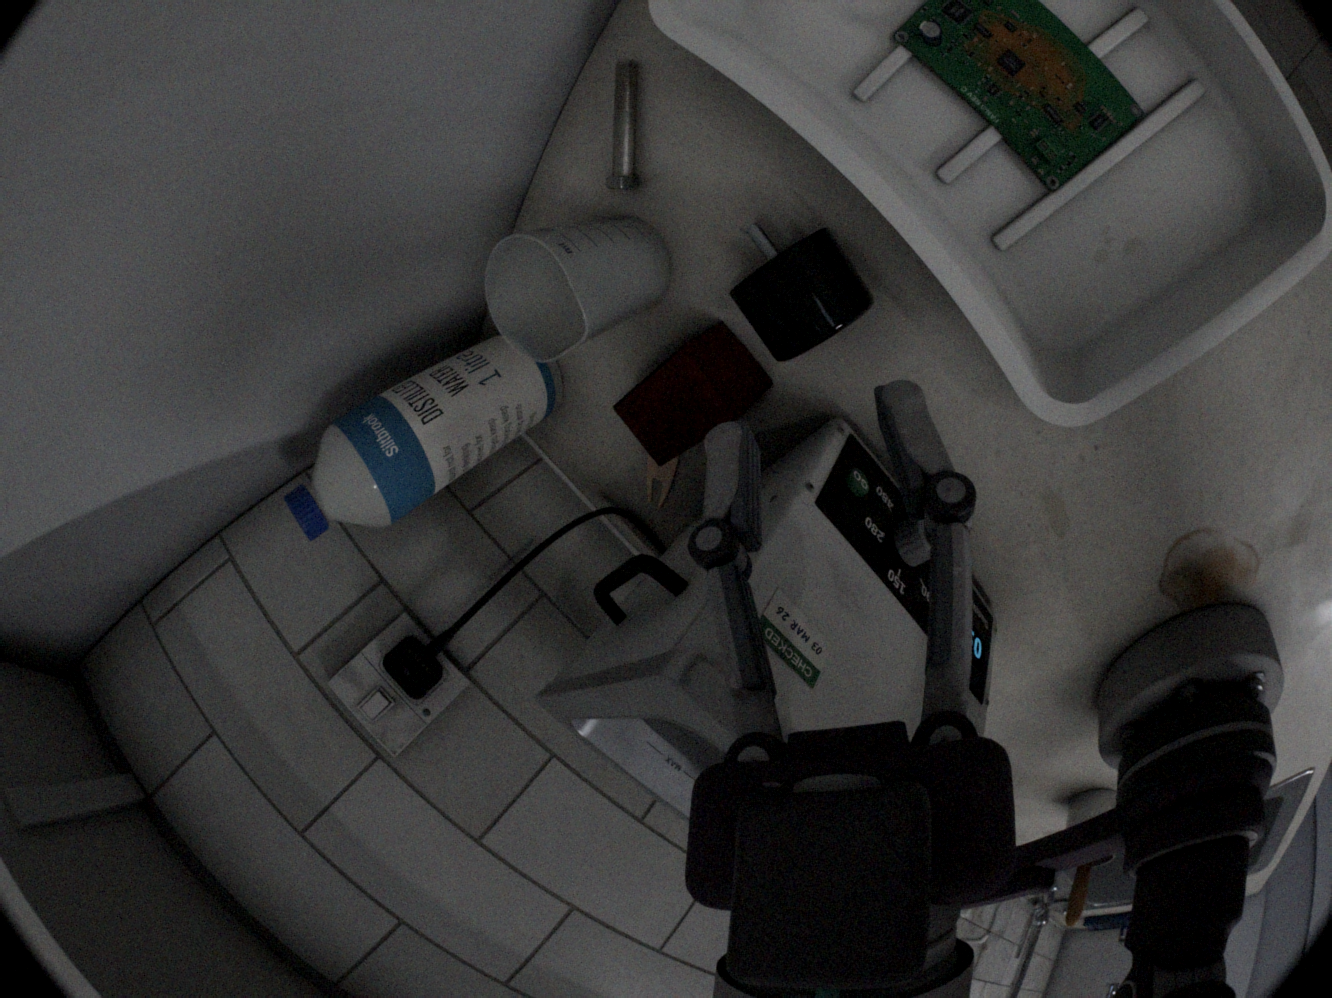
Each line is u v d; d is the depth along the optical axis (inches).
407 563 13.40
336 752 9.51
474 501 15.62
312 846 7.61
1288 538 3.67
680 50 7.10
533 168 10.77
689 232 9.79
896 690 6.82
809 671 6.09
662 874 12.18
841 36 5.43
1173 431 5.54
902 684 6.97
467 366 12.51
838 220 7.90
